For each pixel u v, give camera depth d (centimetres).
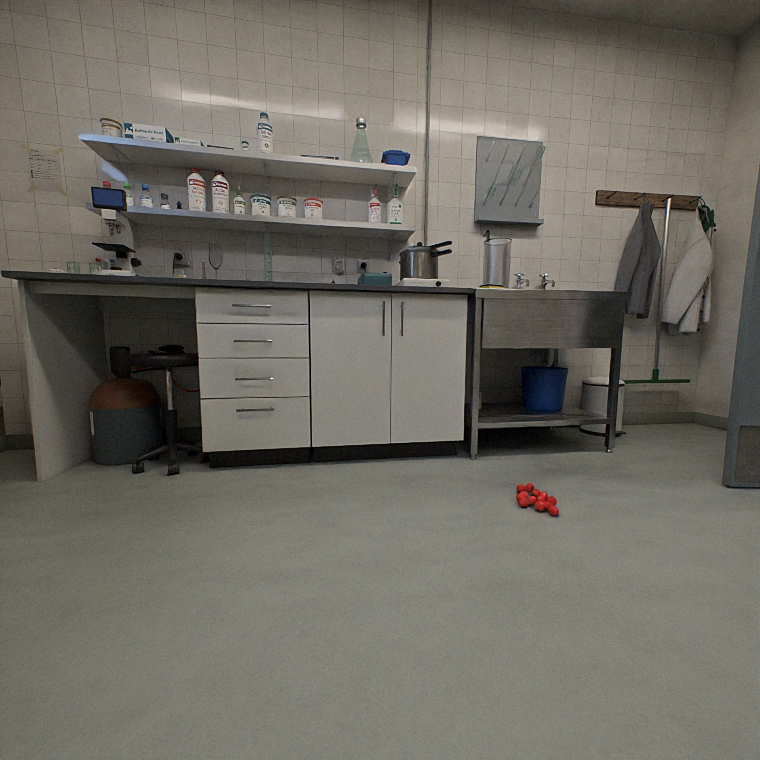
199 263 217.0
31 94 195.8
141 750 58.8
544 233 251.7
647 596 93.3
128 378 192.5
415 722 62.4
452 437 193.5
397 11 221.3
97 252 207.8
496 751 58.5
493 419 202.1
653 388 279.4
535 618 85.2
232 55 209.1
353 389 181.7
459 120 234.0
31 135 197.5
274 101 214.9
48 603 90.4
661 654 76.7
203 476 170.0
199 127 209.9
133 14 199.7
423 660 73.9
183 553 109.8
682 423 285.9
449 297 185.2
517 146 240.9
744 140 255.2
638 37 248.3
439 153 234.0
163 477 168.9
